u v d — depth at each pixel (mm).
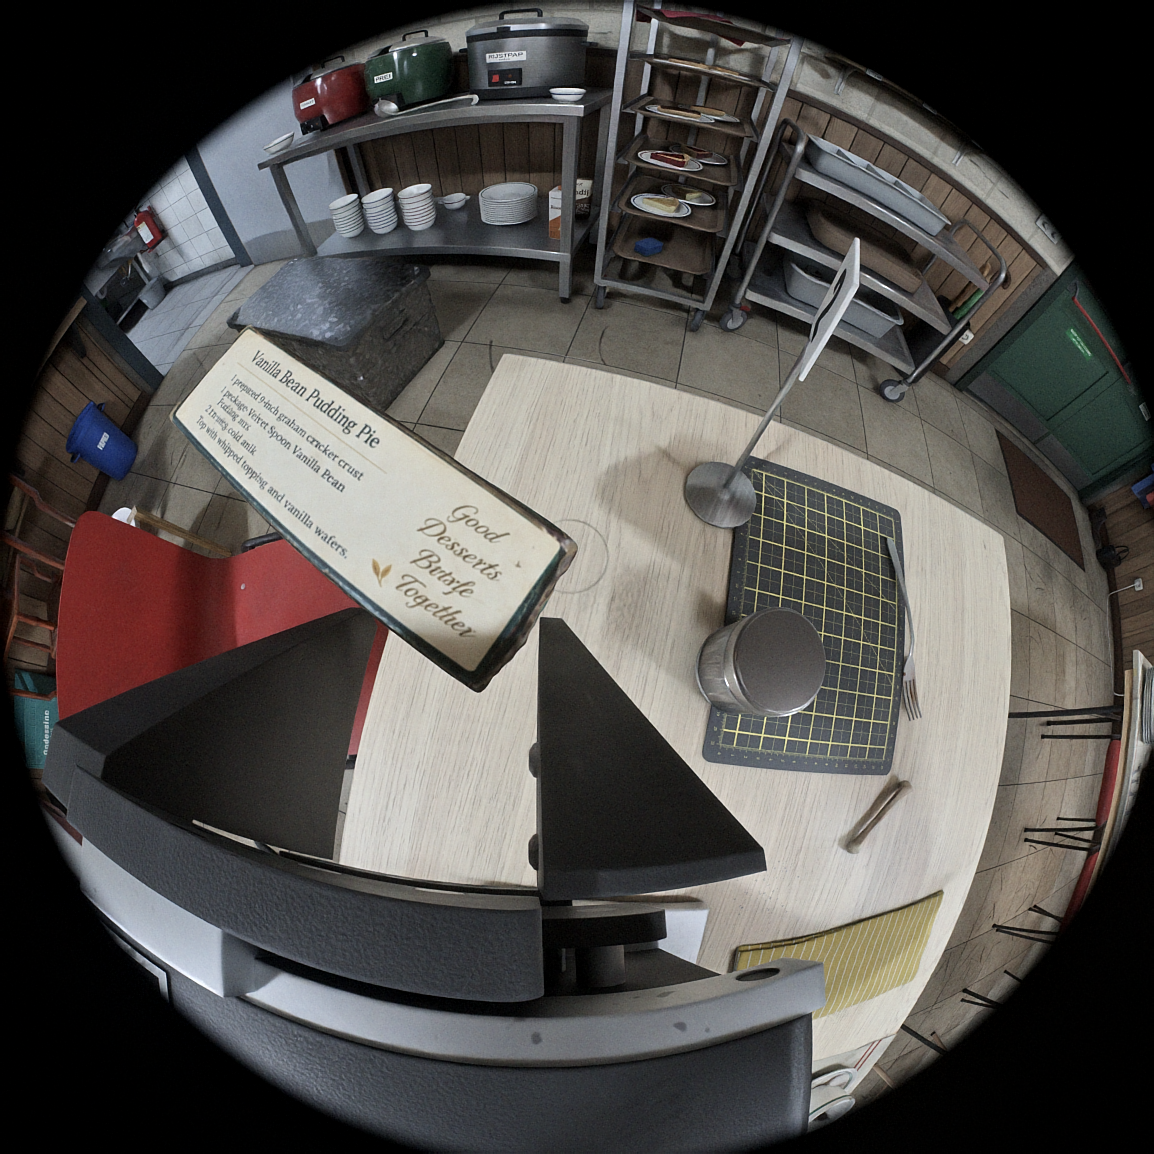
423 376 1277
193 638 521
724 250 990
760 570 364
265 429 68
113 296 1332
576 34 379
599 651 340
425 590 72
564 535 79
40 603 707
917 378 1438
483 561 76
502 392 401
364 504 71
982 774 321
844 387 1403
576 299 1417
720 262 1040
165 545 473
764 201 1013
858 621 358
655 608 352
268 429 68
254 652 65
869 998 237
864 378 1438
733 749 322
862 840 291
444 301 1391
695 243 1234
